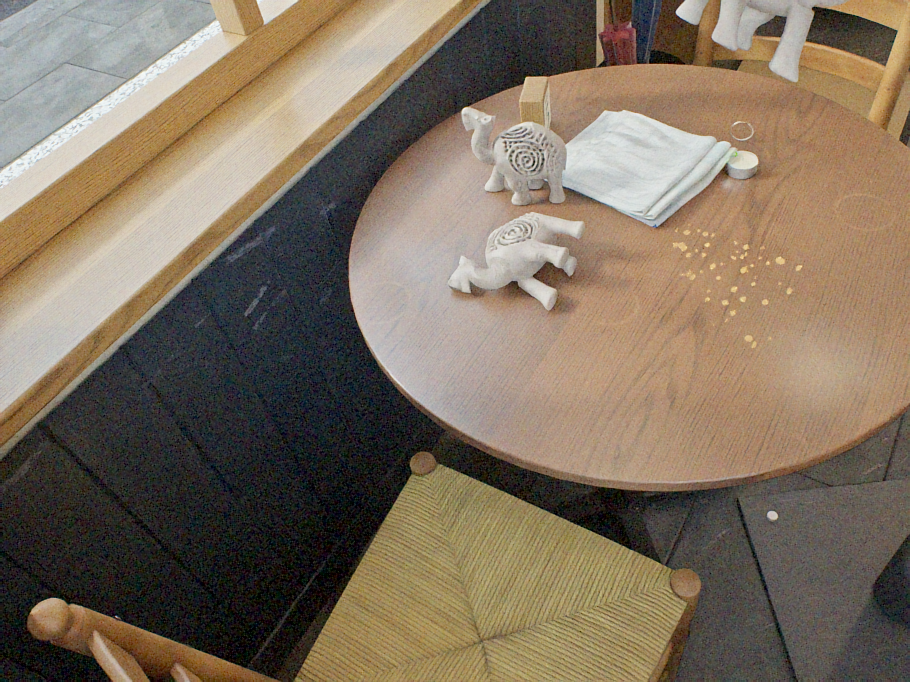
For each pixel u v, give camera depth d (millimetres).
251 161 928
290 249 1019
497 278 835
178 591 1049
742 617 1310
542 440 726
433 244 932
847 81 2278
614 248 885
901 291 786
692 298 818
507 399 763
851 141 954
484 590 953
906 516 1376
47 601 532
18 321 790
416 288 885
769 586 1327
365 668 905
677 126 1023
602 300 834
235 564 1145
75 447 820
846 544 1357
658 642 883
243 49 1025
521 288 862
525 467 723
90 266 835
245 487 1104
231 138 968
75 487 837
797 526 1391
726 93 1057
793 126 989
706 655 1278
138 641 604
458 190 995
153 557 983
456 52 1211
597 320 816
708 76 1091
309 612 1382
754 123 1004
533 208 951
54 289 817
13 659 843
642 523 1385
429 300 869
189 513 1016
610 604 917
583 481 704
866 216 864
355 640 924
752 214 891
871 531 1366
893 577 1210
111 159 908
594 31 1654
